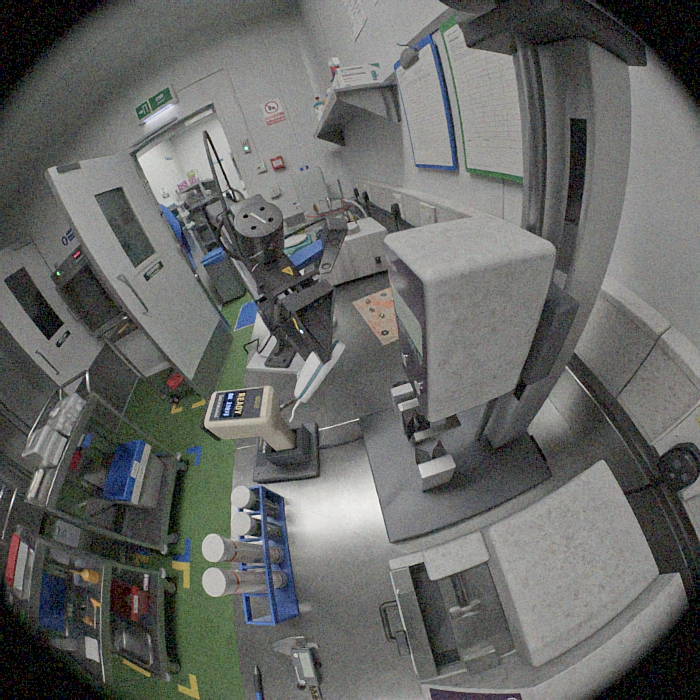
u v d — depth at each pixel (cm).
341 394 50.3
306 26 70.5
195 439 160.2
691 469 6.6
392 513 29.5
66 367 142.8
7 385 152.2
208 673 41.5
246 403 31.2
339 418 46.3
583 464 26.1
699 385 7.7
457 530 27.1
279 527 32.3
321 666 15.5
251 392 32.6
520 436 31.1
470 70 21.6
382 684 12.5
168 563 91.2
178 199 248.4
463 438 34.6
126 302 113.6
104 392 186.2
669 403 11.4
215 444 153.3
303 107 121.2
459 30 16.1
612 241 10.2
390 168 81.4
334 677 14.1
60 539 60.7
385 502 30.9
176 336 157.6
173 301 159.7
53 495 43.6
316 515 33.7
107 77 48.5
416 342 15.2
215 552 18.7
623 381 18.2
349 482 36.7
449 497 28.9
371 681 13.1
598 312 20.5
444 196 55.1
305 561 28.4
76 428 68.3
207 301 206.9
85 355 171.4
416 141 51.8
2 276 72.0
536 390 21.3
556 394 33.9
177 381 188.6
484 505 26.5
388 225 106.8
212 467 139.8
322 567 27.4
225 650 54.2
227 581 16.4
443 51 23.5
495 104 22.7
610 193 7.9
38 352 109.4
